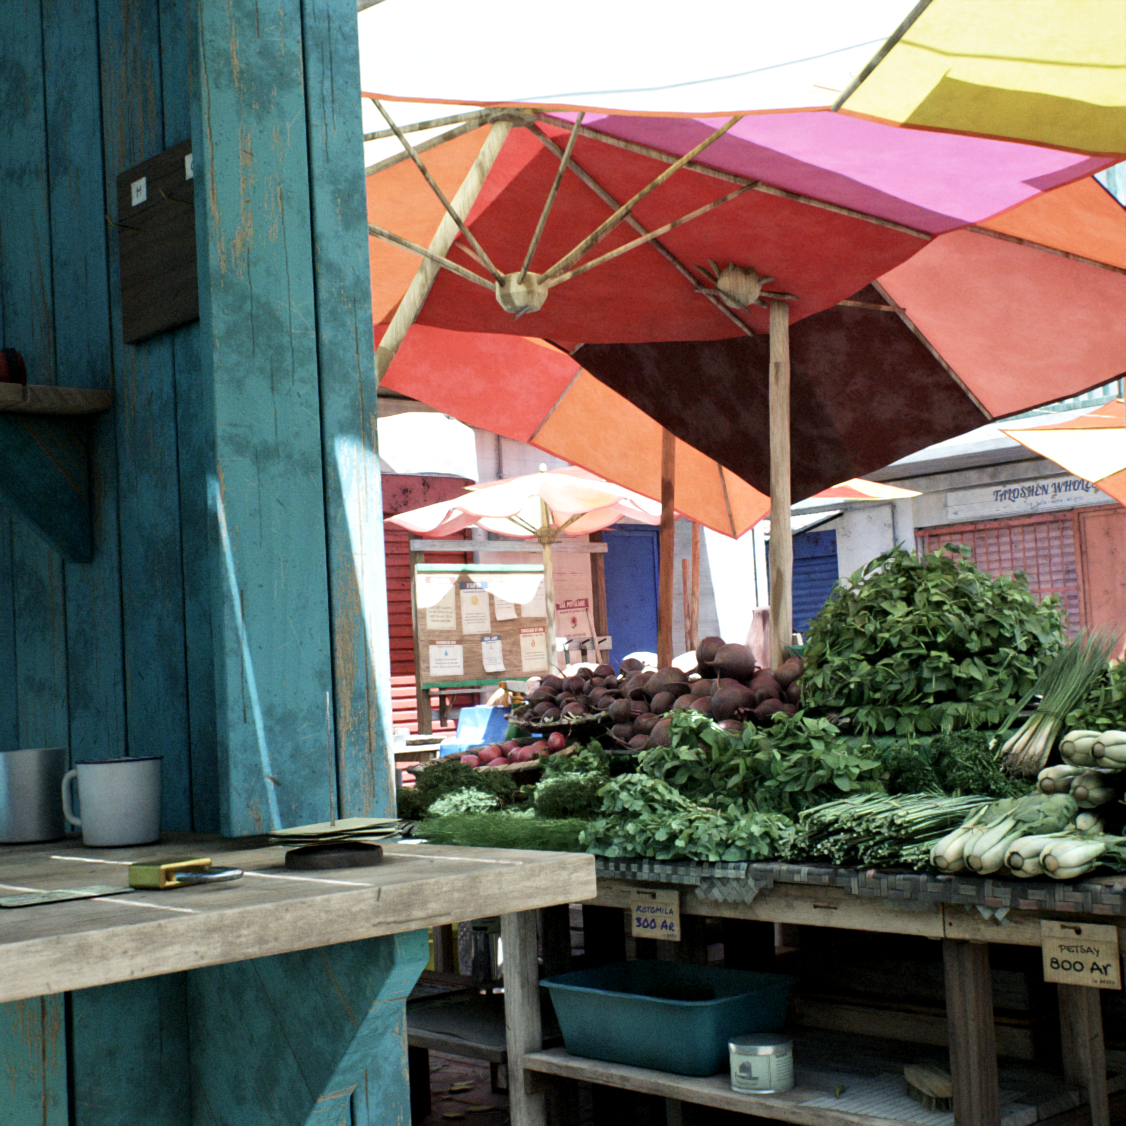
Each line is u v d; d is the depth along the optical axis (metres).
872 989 3.375
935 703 3.301
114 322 1.850
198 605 1.719
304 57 1.507
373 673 1.500
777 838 2.702
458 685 9.766
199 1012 1.338
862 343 5.179
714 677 3.992
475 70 2.668
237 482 1.423
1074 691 3.181
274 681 1.432
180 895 1.110
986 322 4.834
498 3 2.542
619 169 4.218
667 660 5.991
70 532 1.869
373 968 1.168
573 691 4.278
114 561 1.849
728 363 5.445
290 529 1.454
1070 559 14.793
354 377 1.512
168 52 1.762
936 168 3.813
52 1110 1.276
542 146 4.156
